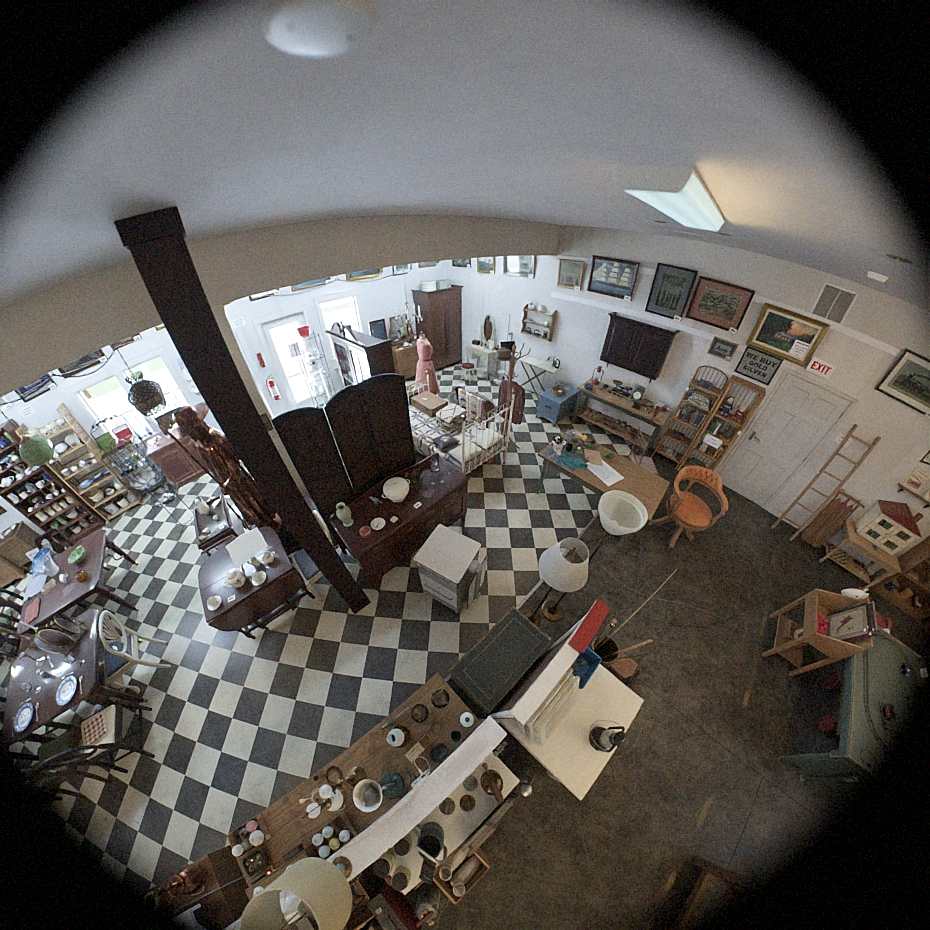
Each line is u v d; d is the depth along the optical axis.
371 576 2.681
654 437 4.131
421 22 0.167
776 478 3.209
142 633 2.439
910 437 1.680
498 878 1.208
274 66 0.201
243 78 0.206
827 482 2.632
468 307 6.388
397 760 1.362
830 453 2.506
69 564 2.241
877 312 1.597
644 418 4.130
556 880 1.159
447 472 3.052
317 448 2.280
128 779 1.400
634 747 1.771
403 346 6.313
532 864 1.259
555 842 1.353
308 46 0.176
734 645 2.224
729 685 1.965
